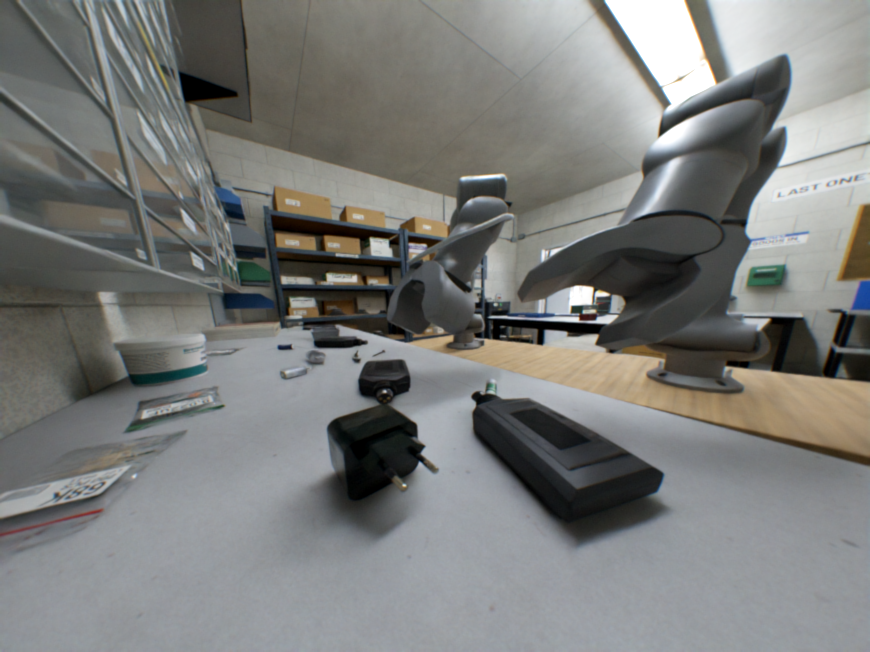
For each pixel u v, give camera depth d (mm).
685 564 95
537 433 149
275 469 155
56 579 95
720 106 194
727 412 289
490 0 1108
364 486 129
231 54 586
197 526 116
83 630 79
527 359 570
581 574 92
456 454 166
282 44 1273
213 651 74
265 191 2113
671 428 192
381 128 1902
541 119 1850
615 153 2311
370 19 1171
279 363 442
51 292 280
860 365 1800
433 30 1225
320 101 1635
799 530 107
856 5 1164
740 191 332
